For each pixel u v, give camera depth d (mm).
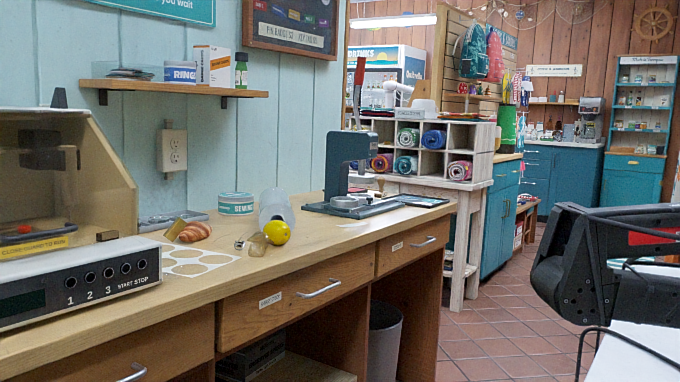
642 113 5734
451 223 3628
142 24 1341
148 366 851
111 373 795
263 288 1072
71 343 723
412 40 7160
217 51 1428
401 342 2092
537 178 5892
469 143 3372
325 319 1587
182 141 1446
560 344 2773
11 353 659
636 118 5770
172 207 1491
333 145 1708
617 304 565
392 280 2085
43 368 705
